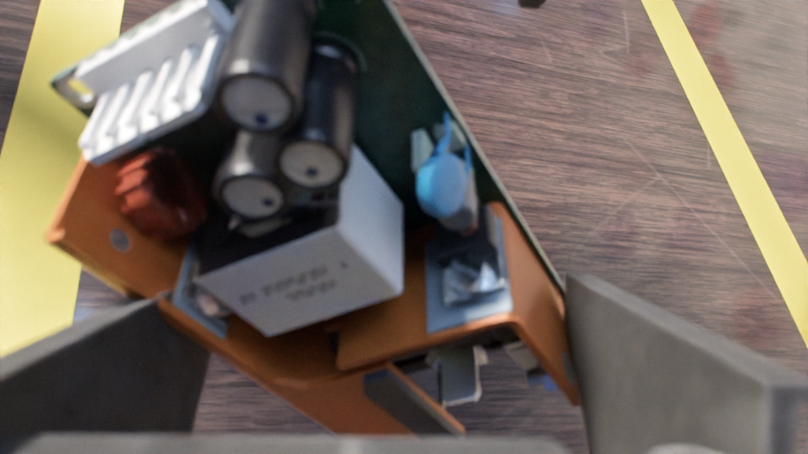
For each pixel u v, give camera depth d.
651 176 0.383
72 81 0.280
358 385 0.117
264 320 0.107
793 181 0.433
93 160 0.088
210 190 0.114
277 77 0.072
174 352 0.105
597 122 0.394
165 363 0.101
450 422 0.128
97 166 0.098
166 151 0.103
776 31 0.550
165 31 0.086
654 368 0.088
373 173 0.107
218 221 0.105
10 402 0.060
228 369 0.236
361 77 0.096
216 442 0.058
